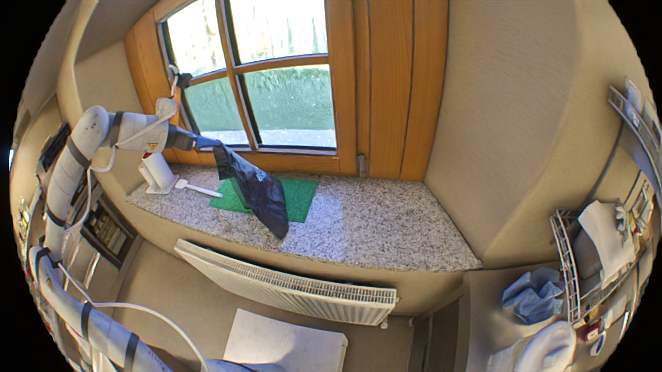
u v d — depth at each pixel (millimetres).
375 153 701
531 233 384
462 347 343
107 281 894
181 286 1264
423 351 748
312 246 594
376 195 720
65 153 94
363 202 702
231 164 506
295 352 464
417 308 963
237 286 913
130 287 1129
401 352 934
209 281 1331
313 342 491
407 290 742
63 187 93
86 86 339
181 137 334
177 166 948
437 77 479
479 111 405
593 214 166
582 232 192
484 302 395
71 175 112
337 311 837
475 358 284
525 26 178
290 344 484
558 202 293
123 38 402
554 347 116
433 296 778
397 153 683
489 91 352
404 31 412
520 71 249
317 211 687
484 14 254
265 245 601
